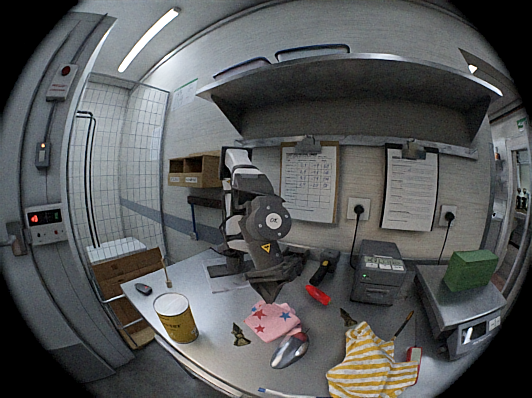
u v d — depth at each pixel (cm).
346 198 59.9
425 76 24.7
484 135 23.6
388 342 17.7
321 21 50.9
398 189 47.1
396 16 28.7
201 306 36.0
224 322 31.2
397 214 47.7
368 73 35.3
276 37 64.2
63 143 34.3
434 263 40.3
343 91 50.5
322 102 59.9
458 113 30.7
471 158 30.4
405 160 44.8
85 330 26.8
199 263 59.9
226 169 52.8
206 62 88.8
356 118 54.7
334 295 41.7
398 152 45.8
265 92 58.3
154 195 125.4
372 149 53.4
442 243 40.2
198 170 87.4
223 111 65.9
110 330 41.8
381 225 51.0
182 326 22.0
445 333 10.4
